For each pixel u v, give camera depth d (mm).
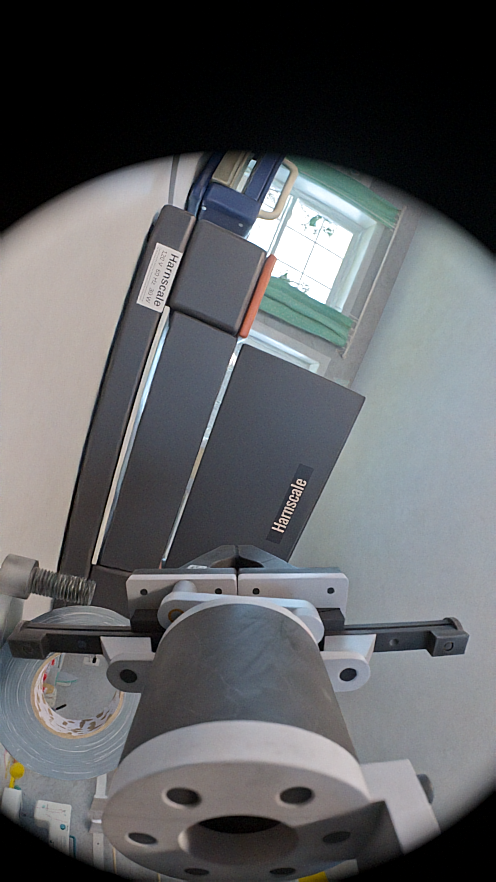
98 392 386
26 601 311
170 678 73
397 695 1526
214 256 339
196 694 64
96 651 121
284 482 444
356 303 2433
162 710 64
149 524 448
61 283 162
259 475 439
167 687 70
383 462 2094
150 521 447
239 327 379
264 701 61
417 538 1692
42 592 222
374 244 2256
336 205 2189
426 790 55
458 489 1527
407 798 52
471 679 1218
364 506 2159
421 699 1400
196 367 384
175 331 363
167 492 436
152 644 119
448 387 1720
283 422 417
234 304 364
